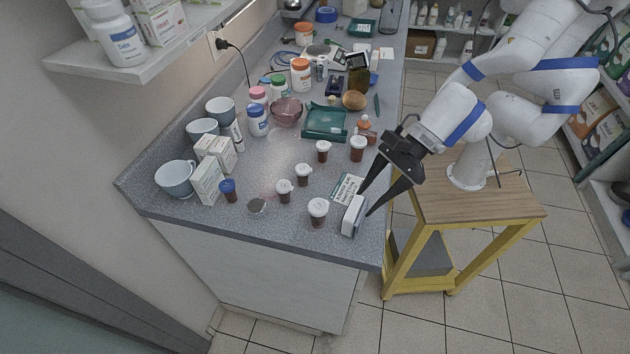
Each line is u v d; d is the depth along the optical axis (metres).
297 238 0.645
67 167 0.530
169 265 0.892
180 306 0.998
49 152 0.496
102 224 0.627
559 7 0.483
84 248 0.596
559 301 1.403
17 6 0.417
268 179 0.763
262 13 1.189
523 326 1.330
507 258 1.553
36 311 0.613
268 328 1.329
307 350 1.269
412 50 2.782
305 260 0.684
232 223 0.672
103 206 0.621
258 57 1.182
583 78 0.581
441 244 1.339
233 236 0.677
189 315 1.070
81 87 0.528
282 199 0.718
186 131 0.816
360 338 1.300
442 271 1.295
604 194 1.705
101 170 0.600
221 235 0.691
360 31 1.331
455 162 0.963
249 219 0.679
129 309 0.741
